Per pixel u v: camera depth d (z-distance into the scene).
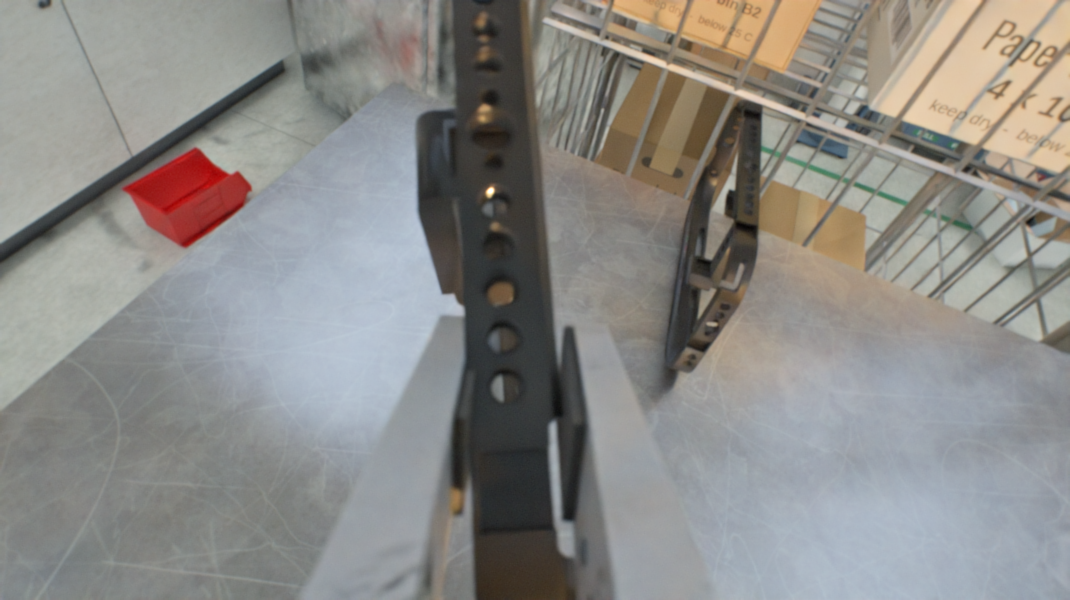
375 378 0.407
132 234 1.612
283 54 2.039
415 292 0.458
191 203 1.561
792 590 0.364
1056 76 0.604
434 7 1.478
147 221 1.615
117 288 1.501
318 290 0.445
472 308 0.104
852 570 0.377
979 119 0.656
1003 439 0.461
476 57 0.120
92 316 1.442
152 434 0.360
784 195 1.461
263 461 0.361
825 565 0.377
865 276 0.554
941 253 1.185
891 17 0.734
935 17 0.604
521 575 0.092
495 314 0.104
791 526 0.389
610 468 0.078
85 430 0.355
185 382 0.384
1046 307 2.038
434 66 1.599
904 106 0.643
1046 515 0.425
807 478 0.413
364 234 0.487
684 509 0.385
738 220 0.371
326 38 1.824
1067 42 0.551
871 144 0.680
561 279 0.491
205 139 1.886
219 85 1.832
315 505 0.350
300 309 0.432
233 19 1.778
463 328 0.112
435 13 1.489
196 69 1.728
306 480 0.358
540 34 0.749
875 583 0.375
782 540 0.382
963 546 0.400
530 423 0.099
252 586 0.319
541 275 0.106
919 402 0.471
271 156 1.886
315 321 0.428
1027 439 0.465
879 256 0.775
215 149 1.865
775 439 0.428
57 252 1.539
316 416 0.384
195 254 0.447
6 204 1.385
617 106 2.383
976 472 0.438
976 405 0.478
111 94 1.515
